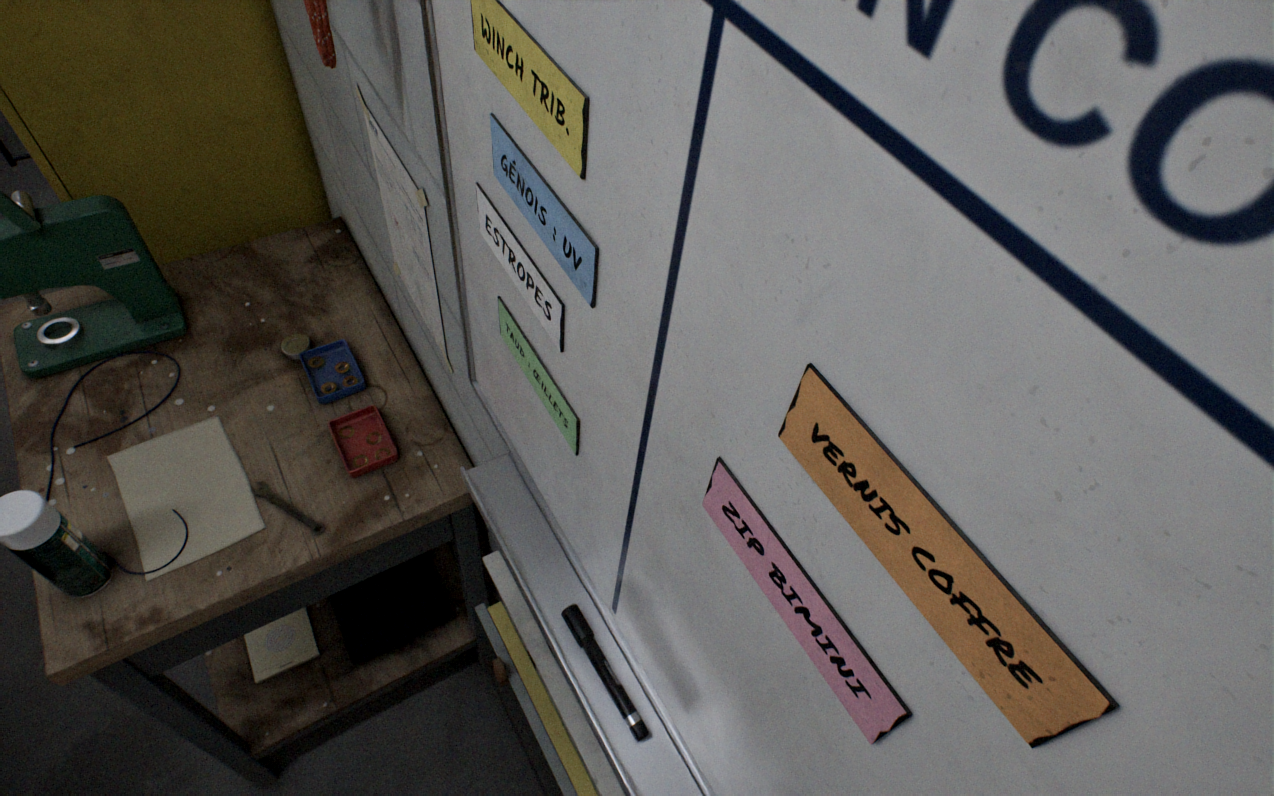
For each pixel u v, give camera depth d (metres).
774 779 0.508
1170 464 0.189
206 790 1.643
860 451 0.292
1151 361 0.184
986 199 0.207
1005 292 0.212
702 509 0.451
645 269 0.402
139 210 1.483
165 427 1.209
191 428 1.211
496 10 0.443
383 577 1.703
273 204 1.620
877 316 0.261
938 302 0.235
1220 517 0.183
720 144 0.304
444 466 1.215
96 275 1.207
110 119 1.344
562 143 0.430
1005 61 0.188
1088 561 0.221
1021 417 0.223
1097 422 0.202
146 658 1.094
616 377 0.495
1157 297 0.177
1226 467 0.178
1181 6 0.153
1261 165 0.151
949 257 0.225
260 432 1.220
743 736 0.531
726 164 0.305
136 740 1.689
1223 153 0.156
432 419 1.268
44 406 1.212
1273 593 0.179
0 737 1.672
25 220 1.084
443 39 0.552
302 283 1.427
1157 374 0.183
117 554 1.076
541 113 0.440
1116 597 0.217
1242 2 0.145
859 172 0.244
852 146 0.243
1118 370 0.192
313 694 1.590
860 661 0.349
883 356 0.266
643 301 0.418
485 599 1.555
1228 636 0.193
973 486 0.250
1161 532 0.198
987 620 0.264
